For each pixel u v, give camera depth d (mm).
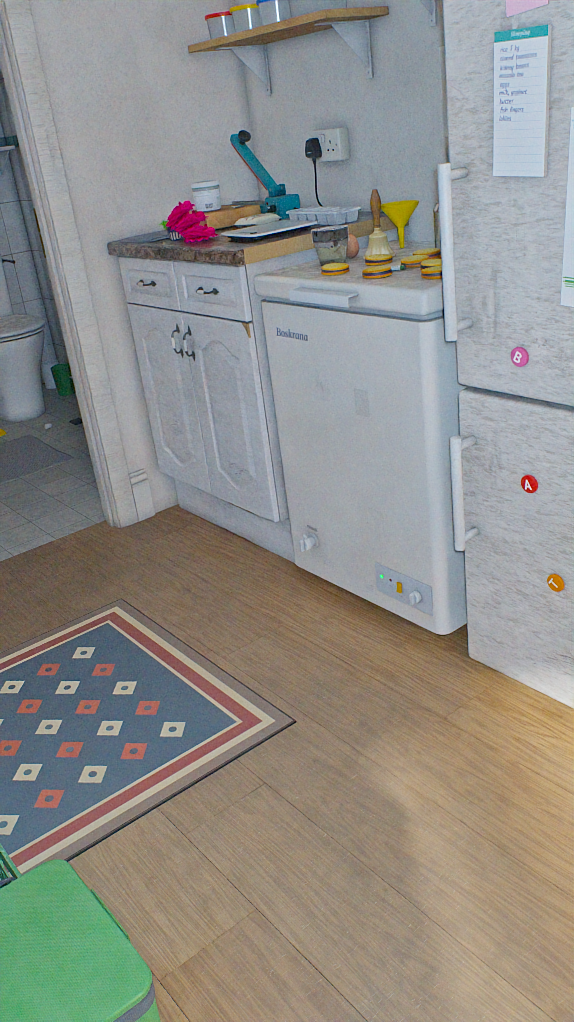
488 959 1316
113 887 1529
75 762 1841
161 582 2542
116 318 2729
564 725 1772
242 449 2459
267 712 1918
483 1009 1245
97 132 2539
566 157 1330
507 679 1931
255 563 2580
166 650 2196
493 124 1410
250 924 1424
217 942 1400
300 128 2667
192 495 2916
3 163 4338
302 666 2071
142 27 2541
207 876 1526
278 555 2609
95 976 1023
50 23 2381
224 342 2337
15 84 2391
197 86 2696
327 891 1466
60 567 2712
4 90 4190
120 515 2912
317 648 2132
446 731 1798
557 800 1589
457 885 1445
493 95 1392
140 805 1700
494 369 1587
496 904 1403
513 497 1660
